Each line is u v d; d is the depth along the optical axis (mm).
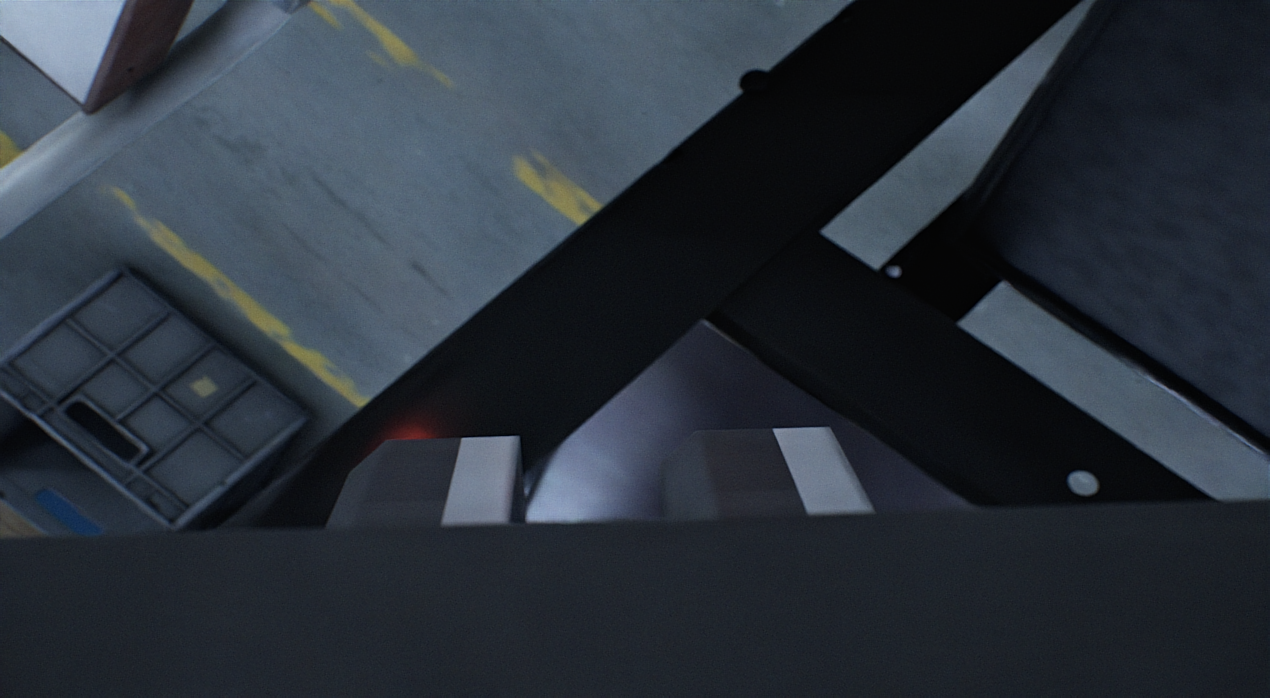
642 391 937
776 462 132
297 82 2519
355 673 67
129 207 3080
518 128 2309
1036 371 2085
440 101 2362
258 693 65
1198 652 67
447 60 2291
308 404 3232
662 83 2094
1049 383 2087
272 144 2673
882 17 898
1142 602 70
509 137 2333
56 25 770
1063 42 1729
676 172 855
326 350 3044
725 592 72
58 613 71
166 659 68
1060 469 828
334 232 2753
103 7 738
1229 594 71
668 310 830
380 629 70
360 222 2689
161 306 3232
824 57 886
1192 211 1455
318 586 73
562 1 2090
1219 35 1323
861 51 890
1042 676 65
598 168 2275
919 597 71
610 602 71
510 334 817
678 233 844
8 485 3575
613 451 996
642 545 76
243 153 2738
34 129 3075
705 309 832
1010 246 1599
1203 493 833
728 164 859
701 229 846
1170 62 1365
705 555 75
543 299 824
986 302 2050
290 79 2523
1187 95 1377
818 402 857
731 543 76
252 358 3228
